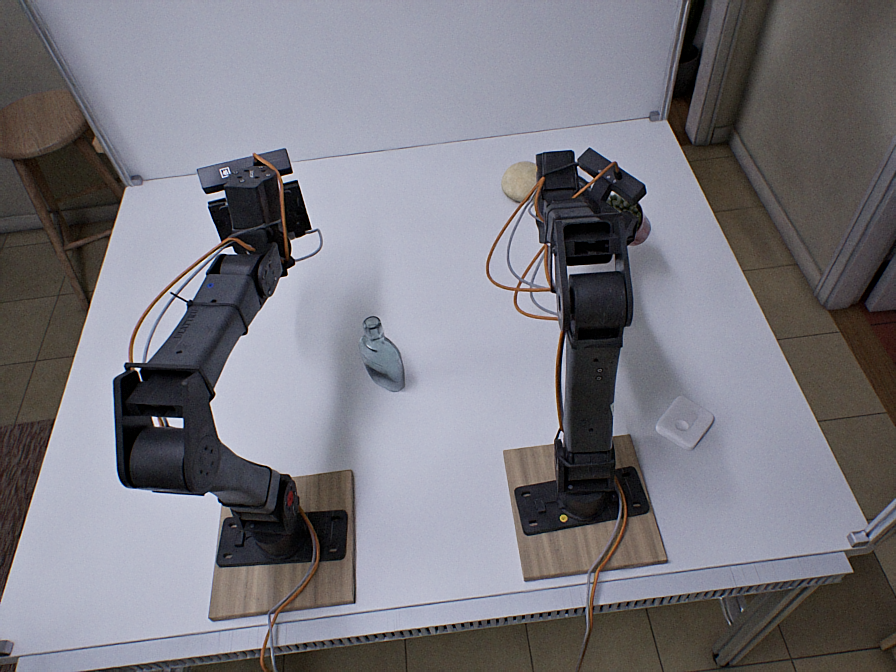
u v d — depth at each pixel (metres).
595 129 1.608
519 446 1.112
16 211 2.677
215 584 0.991
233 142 1.559
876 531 0.942
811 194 2.216
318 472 1.110
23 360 2.325
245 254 0.845
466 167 1.557
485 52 1.450
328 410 1.182
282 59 1.417
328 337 1.281
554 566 0.972
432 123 1.574
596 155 1.115
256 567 1.002
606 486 0.952
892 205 1.859
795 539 0.988
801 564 0.969
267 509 0.884
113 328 1.334
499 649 1.655
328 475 1.085
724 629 1.646
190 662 0.975
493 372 1.205
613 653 1.631
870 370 2.058
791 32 2.212
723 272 1.309
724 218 2.497
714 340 1.213
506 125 1.598
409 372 1.218
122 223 1.525
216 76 1.431
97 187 2.475
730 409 1.126
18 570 1.045
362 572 1.004
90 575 1.031
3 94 2.299
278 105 1.498
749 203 2.535
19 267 2.610
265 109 1.502
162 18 1.327
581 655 1.041
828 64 2.035
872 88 1.851
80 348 1.309
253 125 1.530
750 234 2.438
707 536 1.000
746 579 0.962
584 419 0.878
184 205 1.547
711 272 1.311
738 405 1.129
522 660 1.636
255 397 1.209
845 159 2.011
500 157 1.570
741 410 1.123
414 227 1.448
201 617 0.981
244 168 0.883
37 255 2.645
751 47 2.452
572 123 1.613
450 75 1.484
